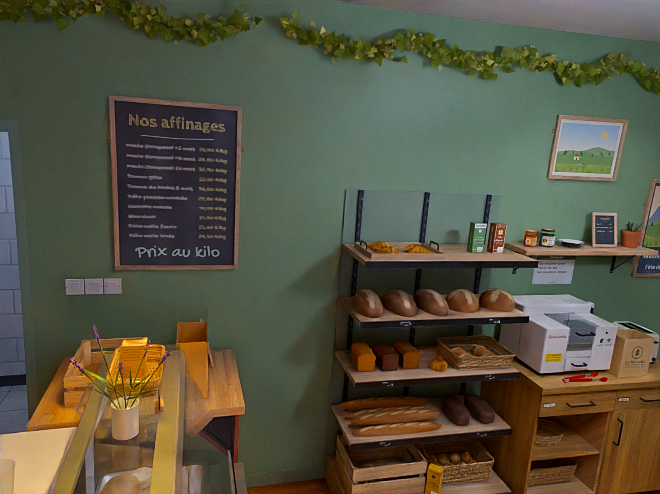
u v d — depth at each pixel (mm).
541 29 2905
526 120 3016
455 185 2995
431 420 3001
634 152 3266
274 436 3073
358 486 2791
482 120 2942
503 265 2703
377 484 2822
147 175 2530
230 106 2545
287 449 3117
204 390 2300
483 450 3152
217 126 2562
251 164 2658
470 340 3154
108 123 2441
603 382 2897
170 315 2735
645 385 2956
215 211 2658
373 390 3167
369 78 2715
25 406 3823
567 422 3305
